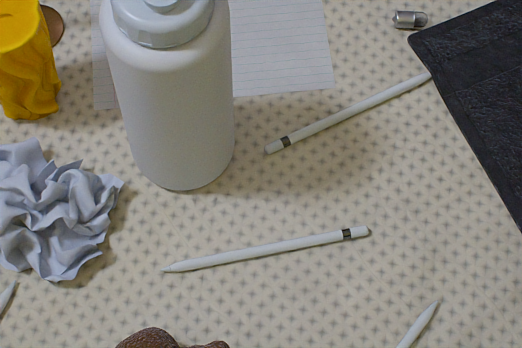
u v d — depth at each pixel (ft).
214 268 2.572
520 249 2.607
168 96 2.162
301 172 2.694
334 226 2.627
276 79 2.817
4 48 2.360
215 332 2.498
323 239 2.581
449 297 2.547
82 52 2.849
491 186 2.685
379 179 2.689
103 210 2.575
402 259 2.590
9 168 2.551
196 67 2.088
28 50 2.412
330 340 2.494
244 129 2.749
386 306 2.534
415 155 2.722
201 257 2.556
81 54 2.846
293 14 2.914
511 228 2.632
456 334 2.505
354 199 2.662
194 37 2.050
